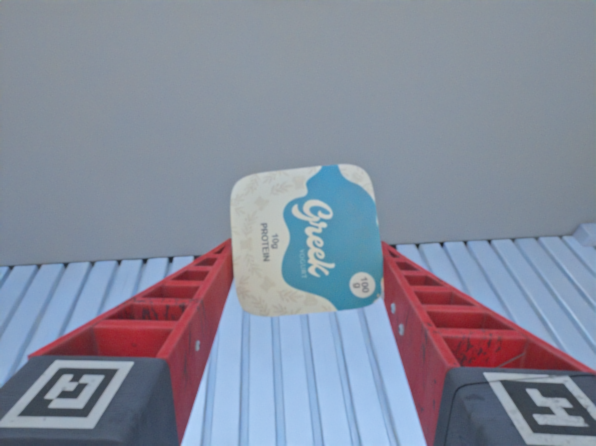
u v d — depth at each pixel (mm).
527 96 465
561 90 464
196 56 407
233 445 397
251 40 401
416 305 118
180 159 486
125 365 89
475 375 87
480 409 78
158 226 555
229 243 175
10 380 85
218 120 456
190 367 110
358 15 393
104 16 378
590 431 73
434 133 489
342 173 171
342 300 160
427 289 130
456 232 607
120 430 73
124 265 584
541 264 583
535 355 100
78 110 436
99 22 381
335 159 503
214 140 472
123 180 501
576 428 74
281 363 464
